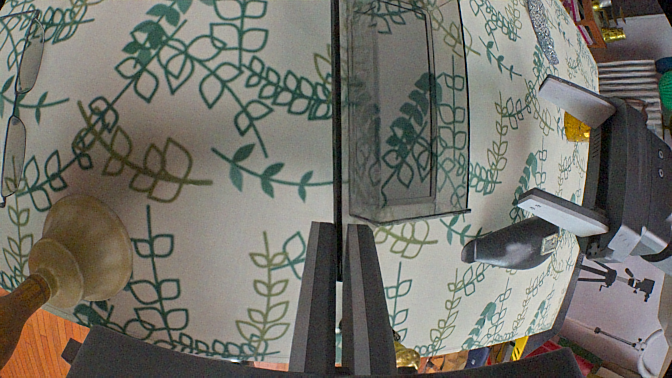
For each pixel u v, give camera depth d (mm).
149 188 168
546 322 462
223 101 181
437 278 283
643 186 100
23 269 125
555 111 361
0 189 92
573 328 1369
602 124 145
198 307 190
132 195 164
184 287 185
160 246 175
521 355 773
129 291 168
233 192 192
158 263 176
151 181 168
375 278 71
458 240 288
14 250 120
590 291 1344
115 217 156
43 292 84
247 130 190
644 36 971
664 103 838
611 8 1150
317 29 199
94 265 128
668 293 116
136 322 171
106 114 149
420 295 276
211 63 173
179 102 169
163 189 172
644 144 103
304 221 216
